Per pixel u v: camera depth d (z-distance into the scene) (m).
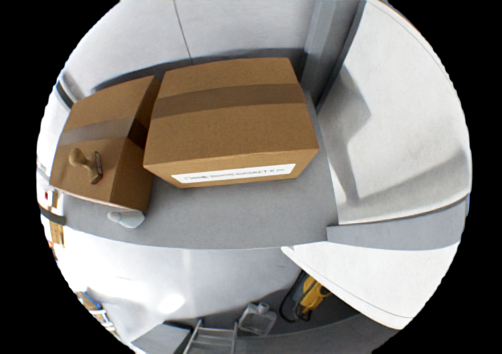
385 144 0.256
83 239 1.579
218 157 0.220
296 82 0.267
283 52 0.376
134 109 0.278
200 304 1.438
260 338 1.268
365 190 0.329
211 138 0.229
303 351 0.904
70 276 1.192
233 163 0.242
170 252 1.630
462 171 0.079
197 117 0.241
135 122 0.276
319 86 0.495
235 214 0.330
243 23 0.291
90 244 1.570
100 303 1.209
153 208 0.332
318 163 0.367
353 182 0.378
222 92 0.258
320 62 0.401
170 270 1.559
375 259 0.272
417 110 0.165
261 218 0.328
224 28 0.300
